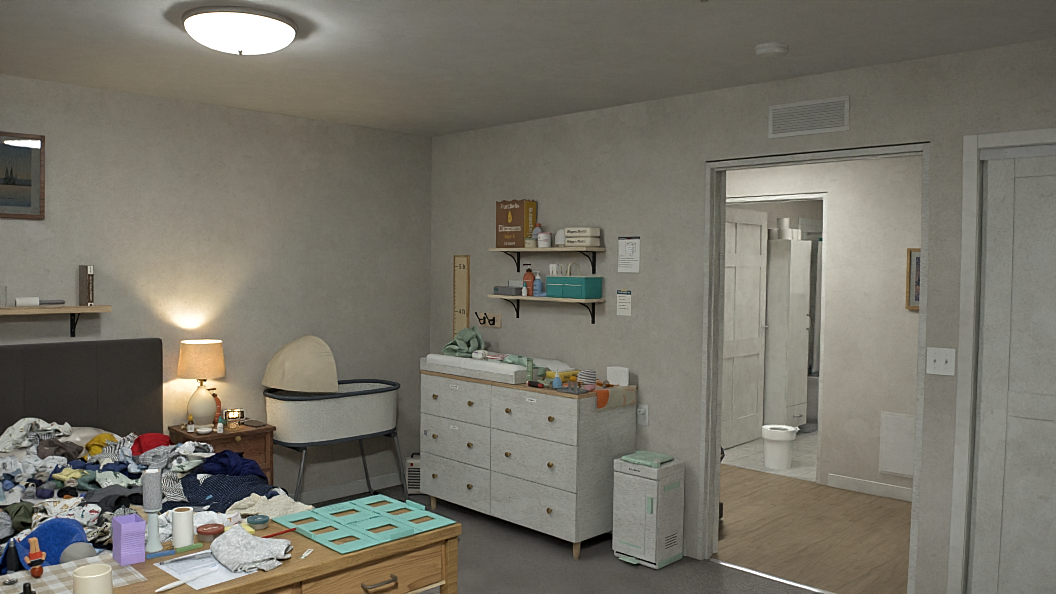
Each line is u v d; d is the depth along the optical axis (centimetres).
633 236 443.8
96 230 411.1
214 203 456.4
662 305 430.9
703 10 280.1
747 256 690.2
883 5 268.9
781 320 713.1
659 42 321.6
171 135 437.3
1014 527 312.9
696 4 273.8
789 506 511.4
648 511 398.9
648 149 435.6
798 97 373.9
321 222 506.7
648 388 438.2
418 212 561.3
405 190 552.6
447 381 478.5
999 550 316.1
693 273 416.8
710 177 408.7
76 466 343.0
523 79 389.5
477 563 408.8
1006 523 315.0
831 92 362.5
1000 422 315.9
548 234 473.1
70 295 403.1
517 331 509.5
